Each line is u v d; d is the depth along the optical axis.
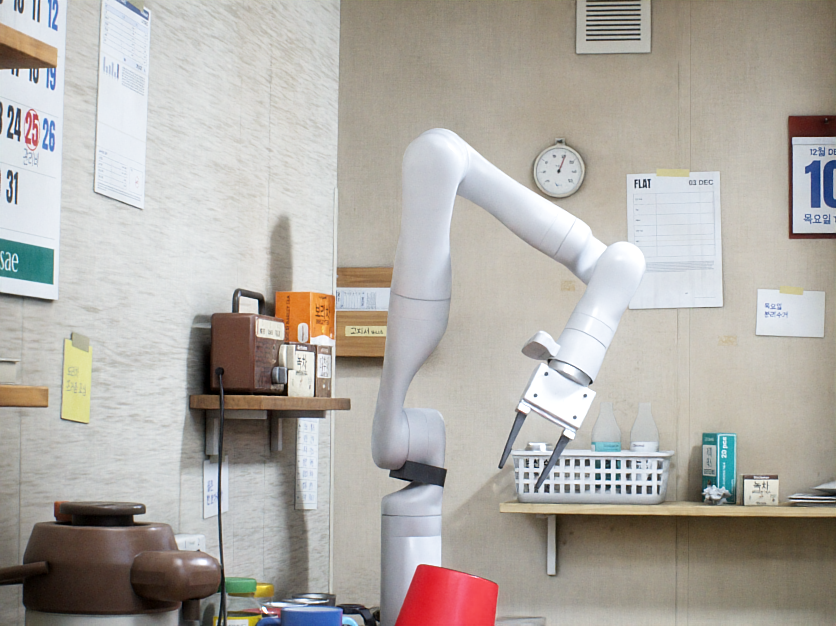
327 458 3.496
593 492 4.597
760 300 4.793
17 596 2.198
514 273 4.879
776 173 4.811
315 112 3.426
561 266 4.865
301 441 3.327
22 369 2.220
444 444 3.262
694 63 4.856
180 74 2.746
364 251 4.934
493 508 4.846
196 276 2.812
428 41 4.949
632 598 4.786
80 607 1.991
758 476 4.563
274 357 2.894
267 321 2.856
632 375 4.824
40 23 2.254
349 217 4.945
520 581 4.825
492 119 4.913
